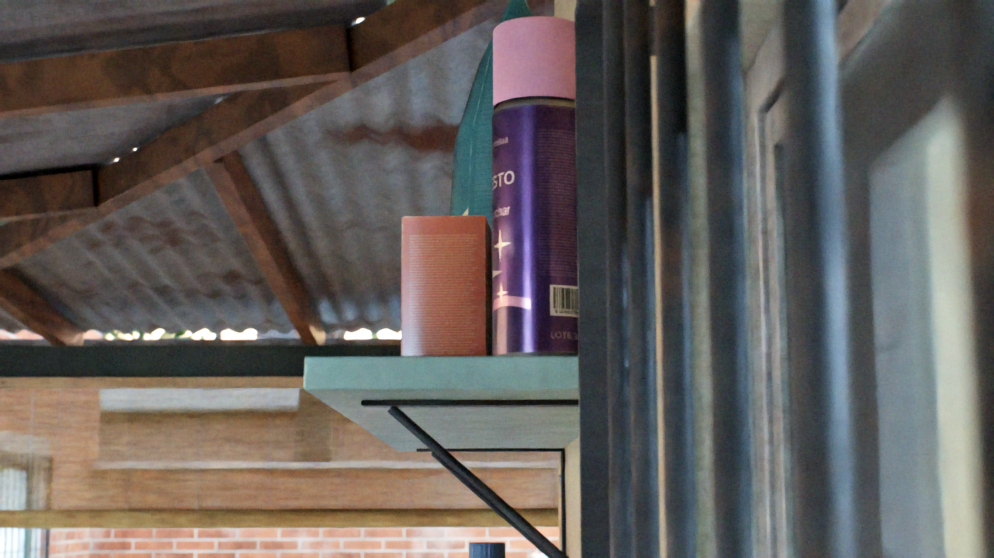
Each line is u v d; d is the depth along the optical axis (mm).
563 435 1613
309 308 4638
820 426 313
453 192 1293
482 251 1134
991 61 205
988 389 200
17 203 3363
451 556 9941
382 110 3068
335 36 2598
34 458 4786
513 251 1027
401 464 4791
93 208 3376
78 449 4791
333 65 2590
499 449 1961
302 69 2589
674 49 566
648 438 661
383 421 1340
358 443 4801
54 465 4783
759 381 834
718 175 441
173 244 4043
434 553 9943
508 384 983
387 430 1498
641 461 660
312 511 4745
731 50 446
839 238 320
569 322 1019
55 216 3565
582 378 899
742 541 425
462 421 1344
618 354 784
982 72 205
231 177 3198
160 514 4734
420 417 1282
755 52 842
